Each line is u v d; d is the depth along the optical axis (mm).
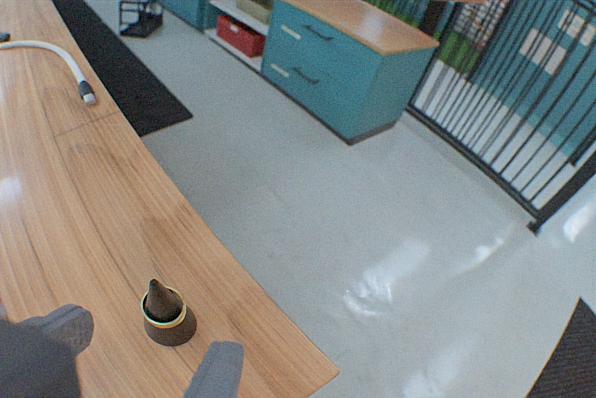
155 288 133
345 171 1623
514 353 1172
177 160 1476
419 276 1339
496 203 1706
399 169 1707
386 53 1273
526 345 1202
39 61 303
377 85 1443
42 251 183
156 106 1655
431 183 1692
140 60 1914
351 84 1476
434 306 1264
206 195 1391
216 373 92
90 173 227
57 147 235
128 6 2444
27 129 240
